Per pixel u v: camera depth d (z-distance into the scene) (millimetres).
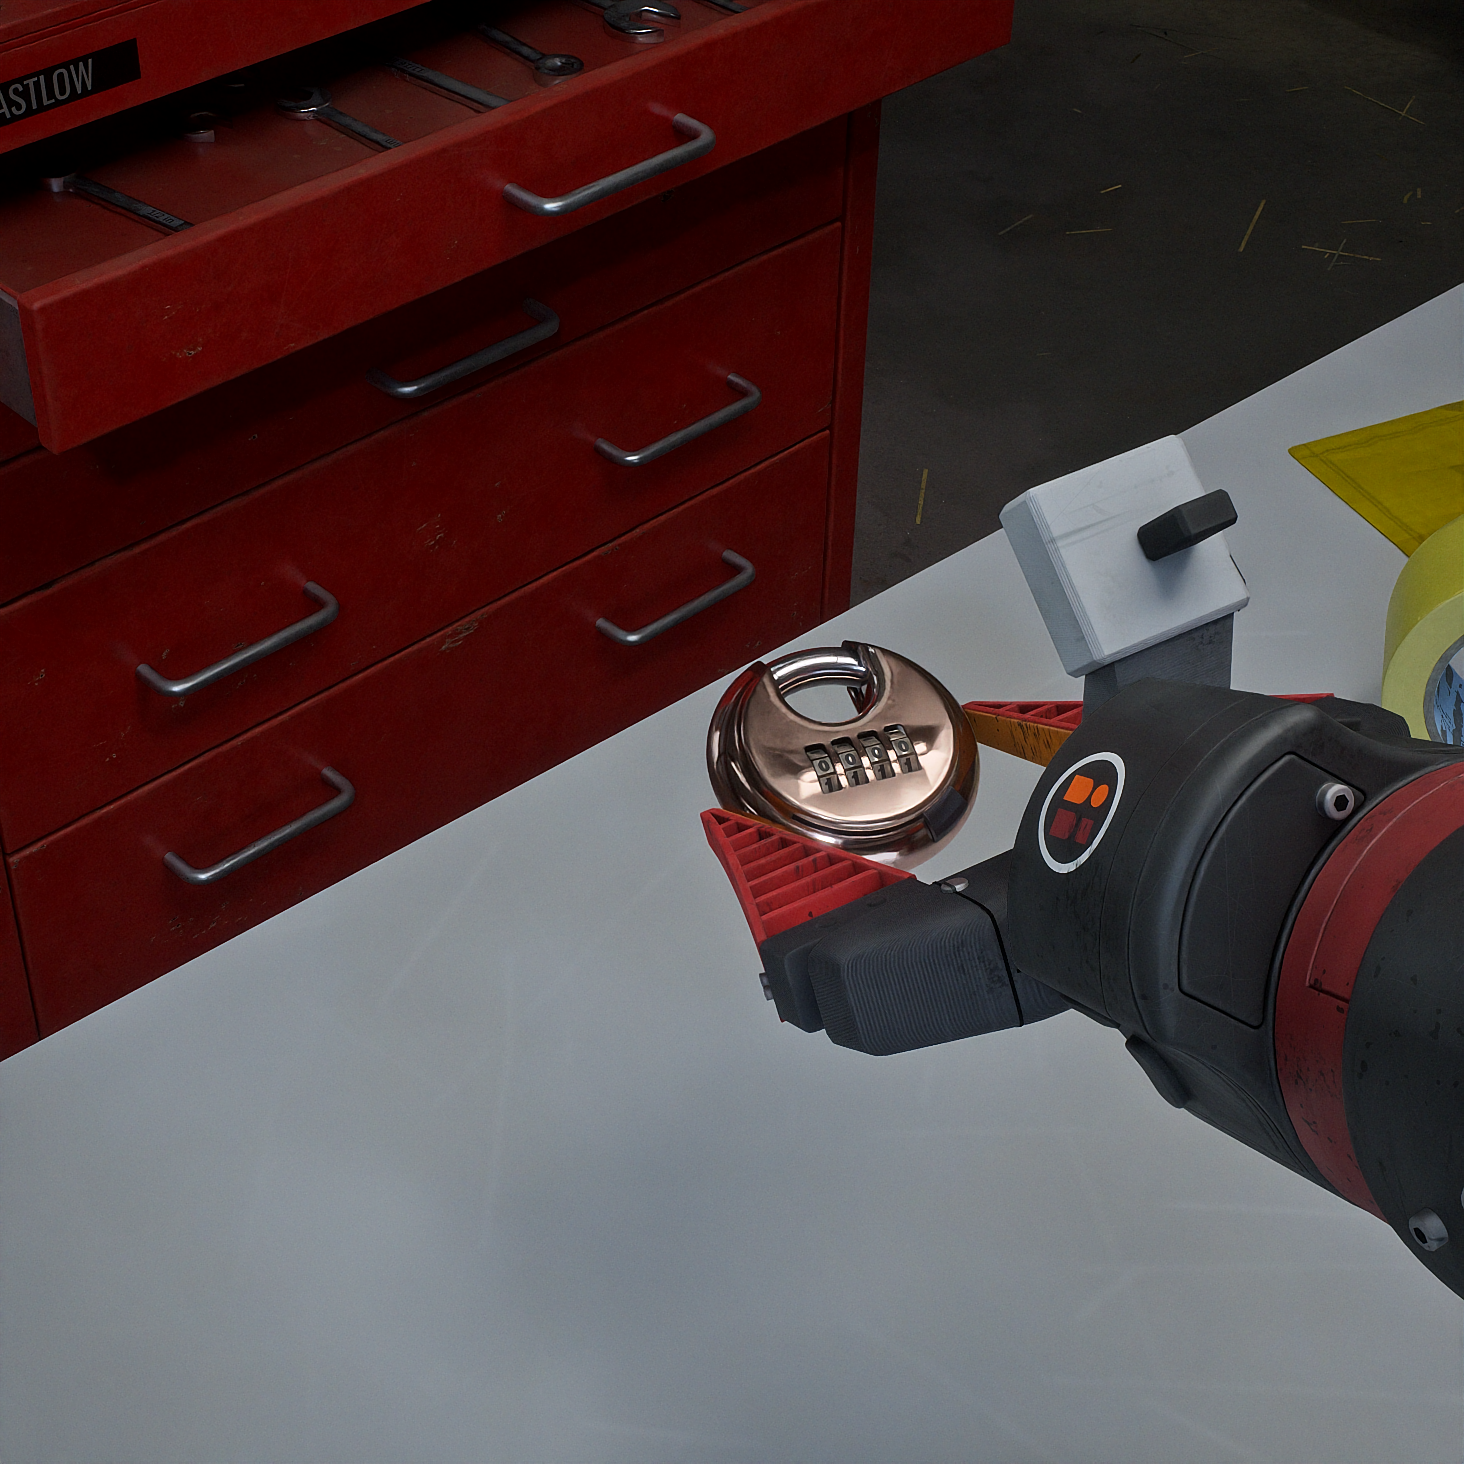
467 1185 799
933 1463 727
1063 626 510
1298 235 2861
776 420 1714
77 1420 731
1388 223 2887
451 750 1638
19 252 1274
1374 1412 743
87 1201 791
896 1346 757
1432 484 1102
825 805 658
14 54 1184
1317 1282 778
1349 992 426
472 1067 837
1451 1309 772
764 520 1756
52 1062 834
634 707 1752
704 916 892
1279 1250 787
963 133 3027
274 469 1419
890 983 531
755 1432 733
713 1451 728
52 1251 776
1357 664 1008
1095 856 455
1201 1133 822
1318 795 445
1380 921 419
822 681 693
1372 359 1180
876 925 537
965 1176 807
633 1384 745
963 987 531
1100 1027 857
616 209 1332
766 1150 813
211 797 1505
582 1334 758
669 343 1602
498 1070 836
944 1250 784
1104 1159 813
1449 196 2938
